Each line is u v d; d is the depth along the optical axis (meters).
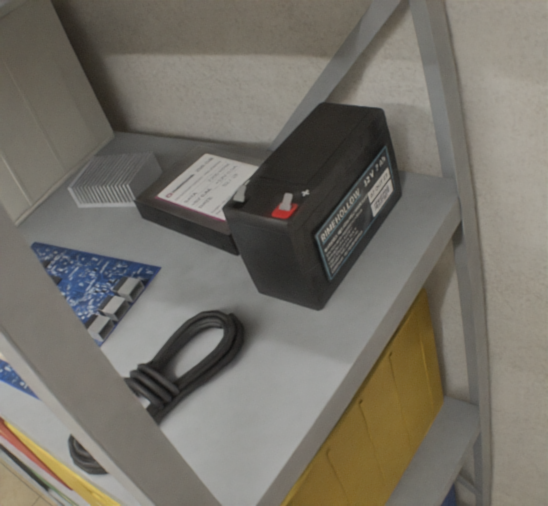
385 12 0.498
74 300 0.615
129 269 0.625
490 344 0.762
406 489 0.766
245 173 0.642
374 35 0.522
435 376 0.787
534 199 0.573
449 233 0.564
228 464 0.432
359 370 0.475
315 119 0.544
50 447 0.487
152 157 0.726
